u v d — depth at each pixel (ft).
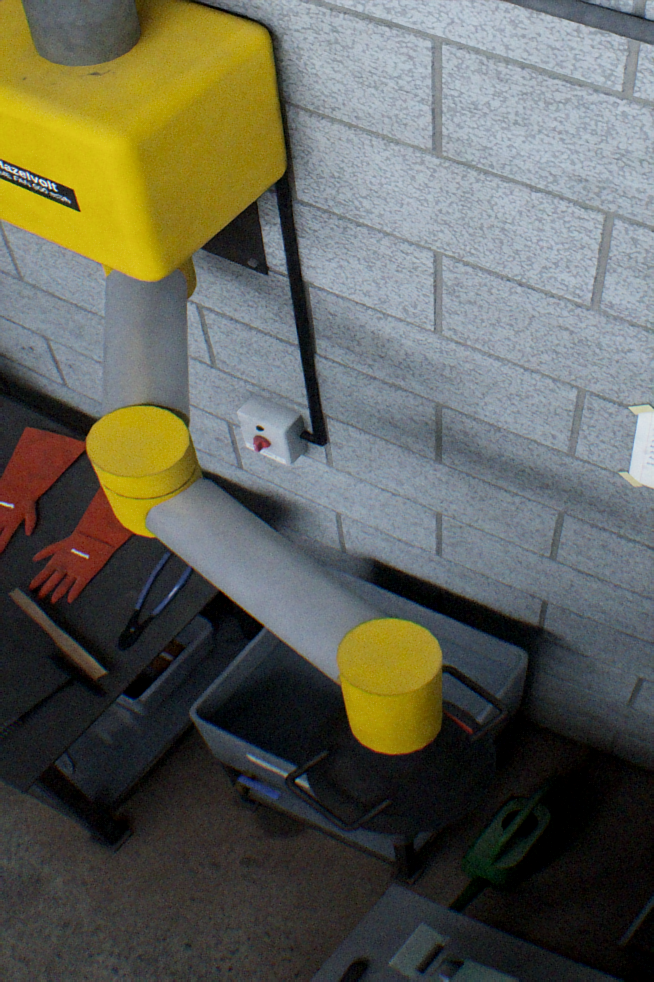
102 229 5.556
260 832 9.570
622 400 6.357
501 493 7.631
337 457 8.351
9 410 9.665
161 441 5.538
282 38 5.720
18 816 9.588
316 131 6.056
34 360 9.788
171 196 5.496
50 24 5.251
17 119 5.277
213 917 8.946
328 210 6.465
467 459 7.527
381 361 7.208
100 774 9.253
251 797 9.448
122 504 5.623
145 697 9.335
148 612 8.351
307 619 5.149
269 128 5.944
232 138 5.714
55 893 9.047
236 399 8.469
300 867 9.325
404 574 9.239
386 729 5.193
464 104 5.442
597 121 5.137
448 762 5.887
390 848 9.084
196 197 5.665
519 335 6.393
